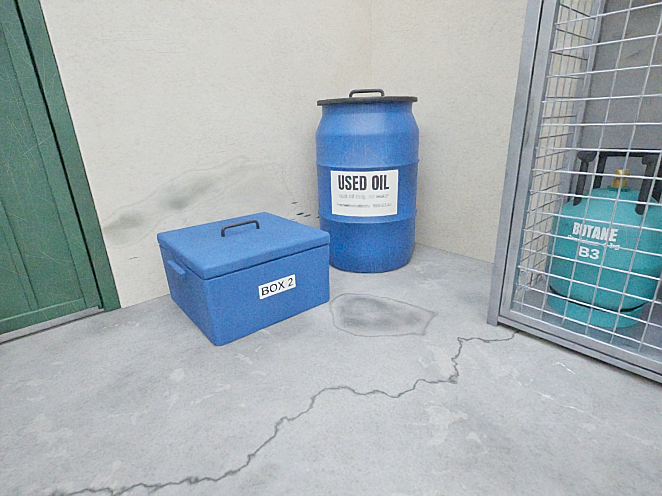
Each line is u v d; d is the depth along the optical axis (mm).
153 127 1158
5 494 619
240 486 614
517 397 784
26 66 941
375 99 1207
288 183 1545
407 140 1286
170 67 1151
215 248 1030
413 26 1489
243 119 1348
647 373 799
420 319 1094
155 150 1177
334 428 721
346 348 968
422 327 1052
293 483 616
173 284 1184
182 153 1234
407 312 1135
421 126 1575
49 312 1096
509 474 620
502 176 1371
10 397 838
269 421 743
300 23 1410
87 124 1046
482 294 1232
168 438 713
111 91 1065
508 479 611
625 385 810
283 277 1067
